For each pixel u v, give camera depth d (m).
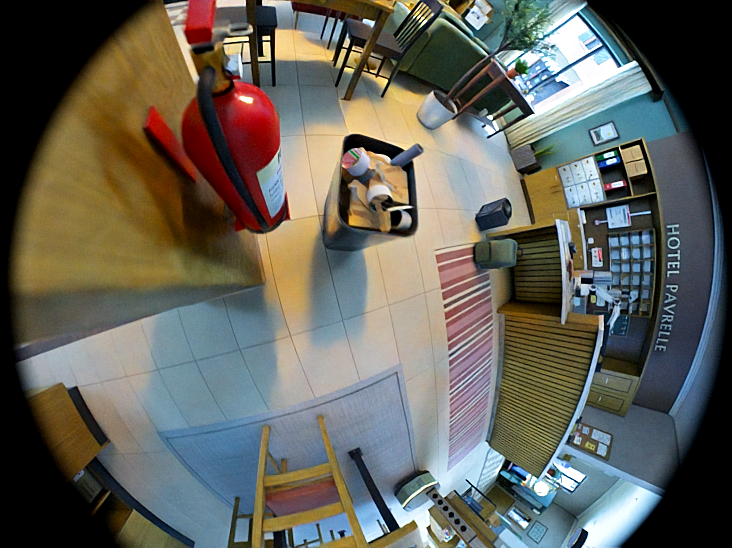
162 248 0.124
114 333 0.415
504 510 2.043
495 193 1.702
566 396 0.910
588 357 0.755
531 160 1.813
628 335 1.048
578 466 1.330
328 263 0.959
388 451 1.156
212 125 0.087
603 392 1.191
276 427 0.822
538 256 1.341
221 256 0.312
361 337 1.042
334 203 0.552
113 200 0.053
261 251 0.815
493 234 1.469
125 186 0.063
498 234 1.417
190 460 0.541
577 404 0.787
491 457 2.307
